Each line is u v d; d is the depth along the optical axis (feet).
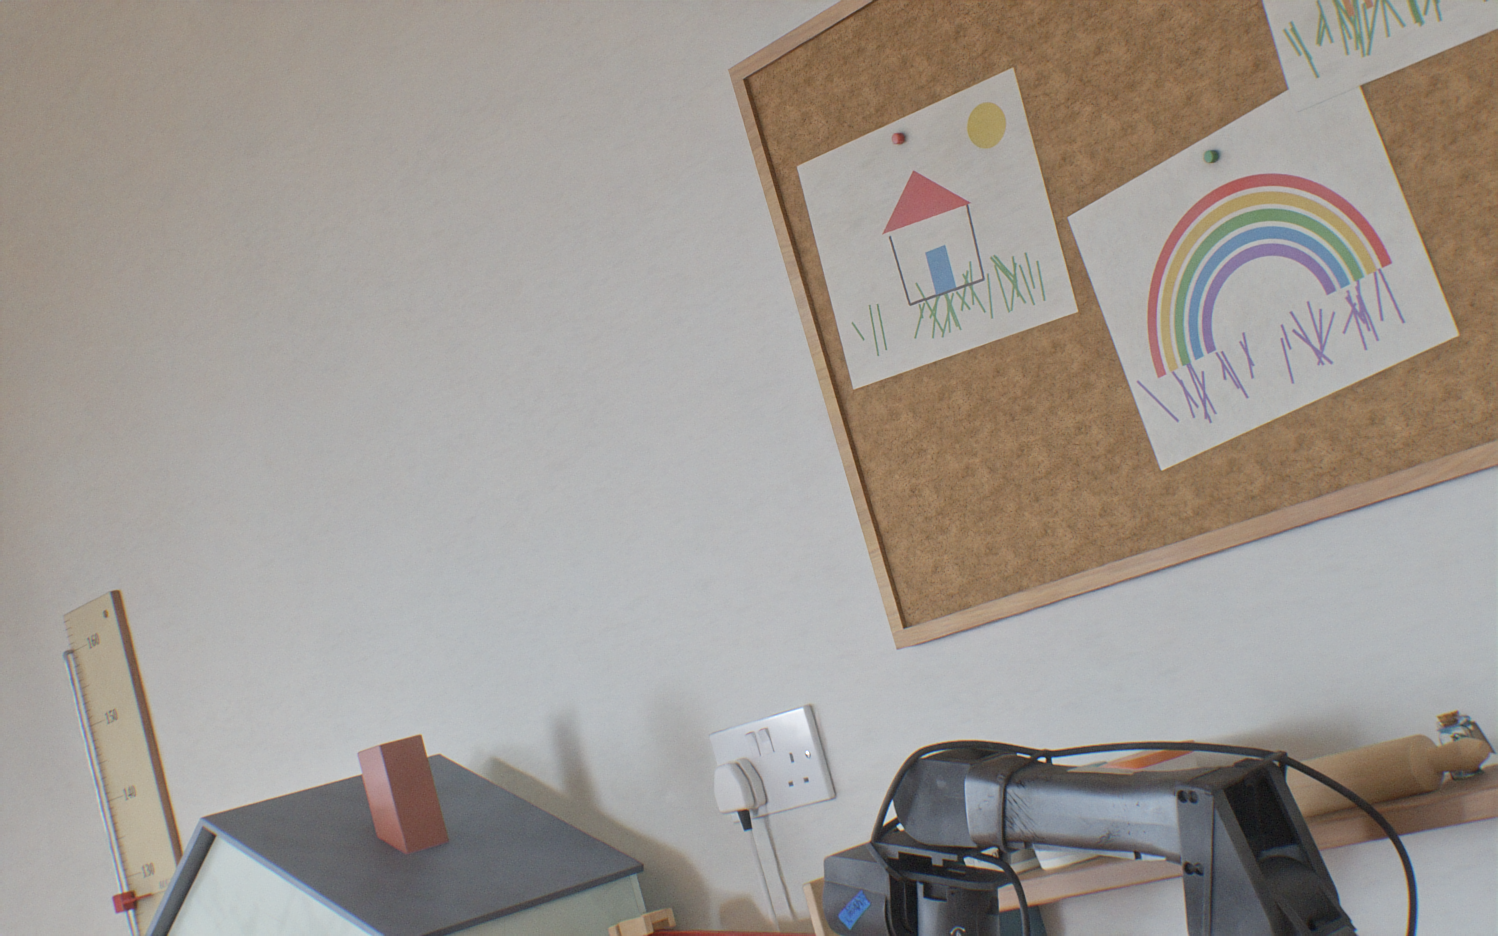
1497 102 5.668
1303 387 6.133
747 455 7.740
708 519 7.907
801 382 7.525
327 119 9.281
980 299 6.896
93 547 10.997
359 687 9.515
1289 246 6.122
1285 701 6.323
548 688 8.625
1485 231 5.724
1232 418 6.302
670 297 7.934
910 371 7.126
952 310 6.979
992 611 6.962
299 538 9.725
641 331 8.058
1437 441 5.873
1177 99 6.332
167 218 10.227
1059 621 6.858
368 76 9.055
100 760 11.053
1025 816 5.630
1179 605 6.543
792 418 7.571
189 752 10.546
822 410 7.470
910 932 5.959
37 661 11.519
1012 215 6.779
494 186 8.561
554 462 8.470
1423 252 5.846
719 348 7.785
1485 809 5.406
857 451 7.320
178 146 10.104
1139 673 6.667
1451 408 5.837
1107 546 6.652
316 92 9.317
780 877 7.826
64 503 11.159
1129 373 6.533
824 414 7.465
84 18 10.572
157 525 10.551
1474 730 5.809
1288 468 6.195
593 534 8.351
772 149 7.457
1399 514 6.018
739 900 7.985
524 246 8.471
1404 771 5.651
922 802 5.839
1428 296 5.848
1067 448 6.721
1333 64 5.974
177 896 8.527
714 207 7.736
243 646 10.125
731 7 7.586
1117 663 6.720
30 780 11.700
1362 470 6.035
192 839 8.333
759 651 7.791
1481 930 5.966
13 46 11.075
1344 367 6.039
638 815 8.326
